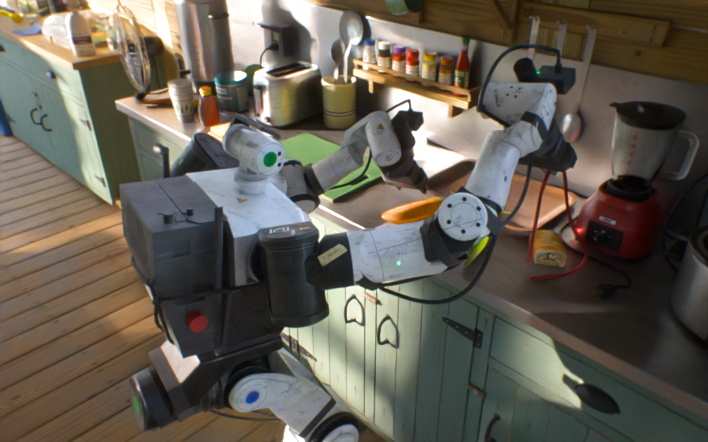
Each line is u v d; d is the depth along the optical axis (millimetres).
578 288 1459
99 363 2541
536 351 1451
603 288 1415
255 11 2647
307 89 2328
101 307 2852
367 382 2049
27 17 3868
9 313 2824
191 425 2260
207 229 1000
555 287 1463
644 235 1519
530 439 1582
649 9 1552
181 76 2554
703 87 1514
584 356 1356
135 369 2507
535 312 1383
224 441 2198
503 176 1003
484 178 999
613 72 1649
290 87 2266
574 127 1760
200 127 2336
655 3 1538
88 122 3296
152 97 2622
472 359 1633
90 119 3263
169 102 2533
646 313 1381
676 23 1522
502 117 1076
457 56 1983
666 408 1261
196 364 1169
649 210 1518
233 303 1069
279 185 1434
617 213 1528
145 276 1096
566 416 1462
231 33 2836
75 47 3136
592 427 1418
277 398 1295
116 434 2232
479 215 950
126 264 3150
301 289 938
